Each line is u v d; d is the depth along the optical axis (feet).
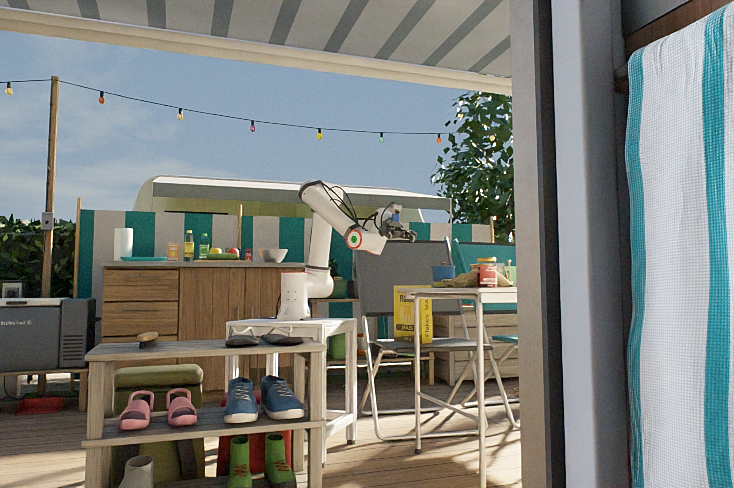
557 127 1.112
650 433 0.955
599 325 1.013
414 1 8.658
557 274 1.108
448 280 6.865
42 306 10.400
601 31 1.068
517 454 7.651
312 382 5.134
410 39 9.849
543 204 1.128
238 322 7.626
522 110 1.261
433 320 13.701
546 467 1.108
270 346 5.074
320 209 7.698
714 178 0.859
